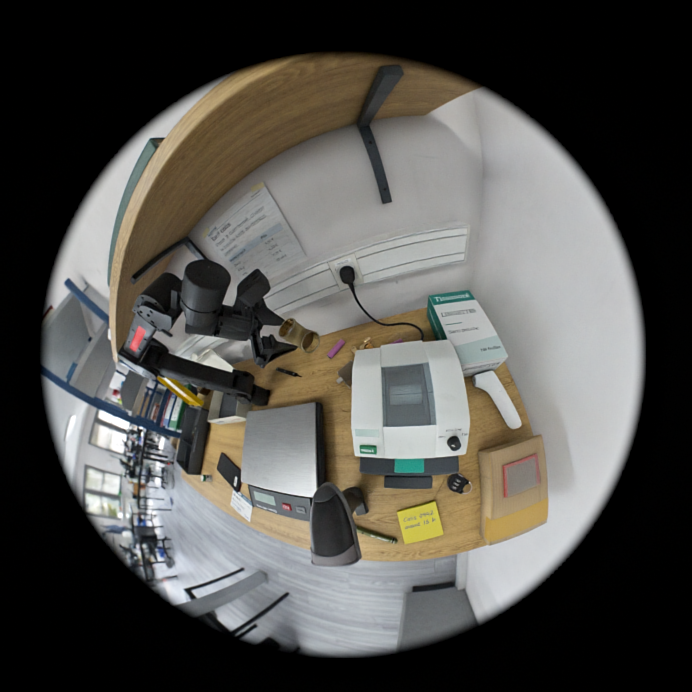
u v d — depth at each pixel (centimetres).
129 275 10.1
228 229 24.3
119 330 17.0
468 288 41.8
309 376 44.7
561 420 11.7
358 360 25.7
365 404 21.6
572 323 9.3
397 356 23.6
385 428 19.5
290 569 55.9
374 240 28.8
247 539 77.6
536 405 19.6
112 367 50.0
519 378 25.9
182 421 59.5
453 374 18.6
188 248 23.8
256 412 39.0
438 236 25.5
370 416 20.7
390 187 20.8
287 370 48.6
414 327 40.6
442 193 20.0
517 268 19.1
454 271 37.1
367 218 26.9
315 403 34.5
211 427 49.3
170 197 6.5
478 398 25.6
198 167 5.7
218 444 43.3
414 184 19.6
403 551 14.8
